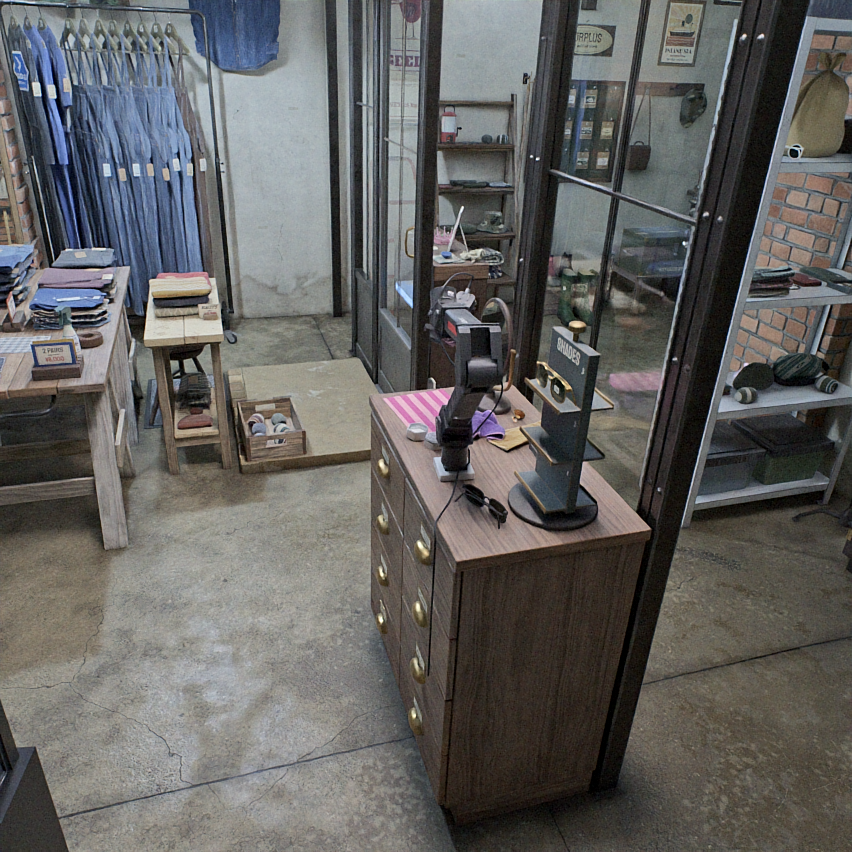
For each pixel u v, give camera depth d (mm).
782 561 2889
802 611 2629
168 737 2055
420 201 2924
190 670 2277
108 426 2732
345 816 1864
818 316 3196
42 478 3228
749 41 1151
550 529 1515
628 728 1850
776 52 1124
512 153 5087
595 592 1591
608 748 1866
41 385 2418
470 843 1813
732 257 1277
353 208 4218
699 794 1958
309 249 5106
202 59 4391
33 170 4149
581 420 1416
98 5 3888
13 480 3205
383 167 3537
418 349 3225
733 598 2679
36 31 3781
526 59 4942
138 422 3731
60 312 2509
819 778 2015
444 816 1874
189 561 2752
